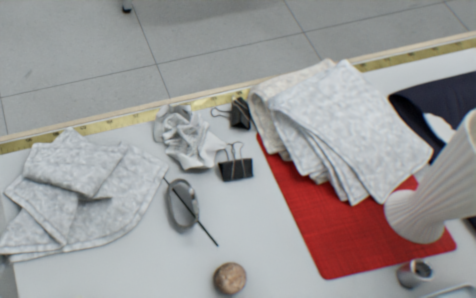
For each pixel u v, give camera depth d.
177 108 0.908
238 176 0.856
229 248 0.799
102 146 0.868
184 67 1.919
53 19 2.067
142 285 0.774
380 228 0.806
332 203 0.830
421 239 0.787
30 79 1.914
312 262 0.784
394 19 2.005
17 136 0.918
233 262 0.763
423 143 0.848
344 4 2.055
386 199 0.831
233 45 1.965
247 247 0.799
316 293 0.760
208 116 0.926
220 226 0.818
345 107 0.850
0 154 0.899
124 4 2.034
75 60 1.954
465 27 1.974
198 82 1.881
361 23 2.001
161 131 0.894
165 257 0.795
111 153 0.853
